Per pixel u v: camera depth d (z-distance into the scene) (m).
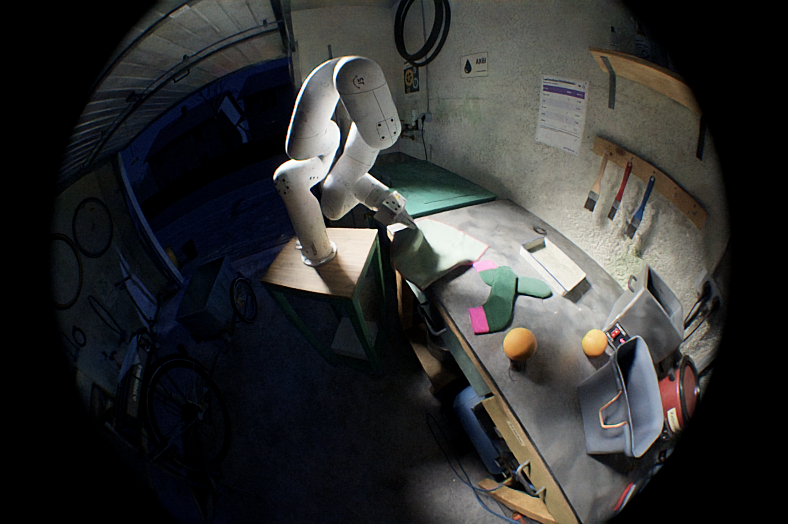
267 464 0.527
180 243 2.612
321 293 0.501
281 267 0.585
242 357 1.083
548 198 0.620
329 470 0.578
